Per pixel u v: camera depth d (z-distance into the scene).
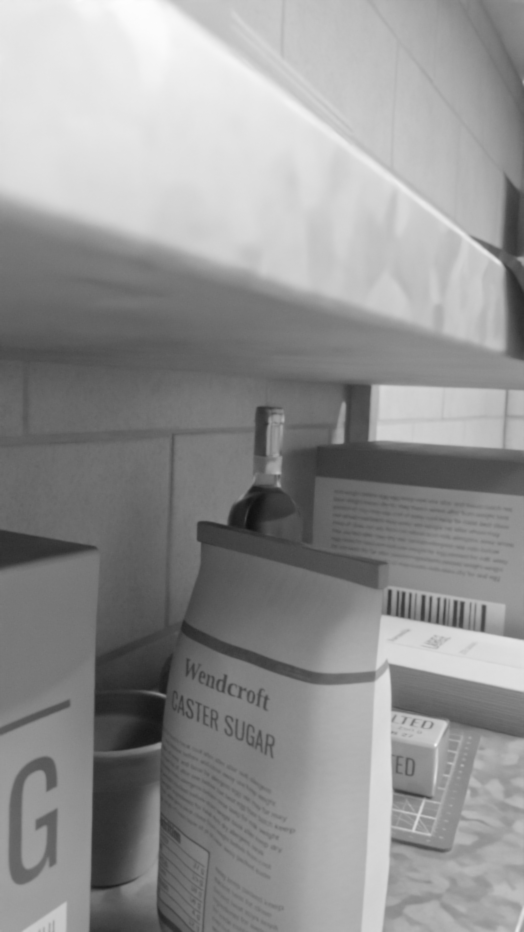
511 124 2.276
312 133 0.149
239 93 0.125
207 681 0.426
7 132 0.084
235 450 1.017
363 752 0.392
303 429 1.198
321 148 0.153
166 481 0.886
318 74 1.145
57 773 0.365
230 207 0.125
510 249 2.396
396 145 1.453
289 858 0.385
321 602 0.402
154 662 0.895
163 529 0.888
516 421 2.513
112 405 0.792
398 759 0.659
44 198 0.090
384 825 0.417
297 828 0.385
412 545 1.048
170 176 0.111
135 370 0.821
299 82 0.236
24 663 0.343
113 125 0.099
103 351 0.414
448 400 1.908
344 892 0.396
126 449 0.817
